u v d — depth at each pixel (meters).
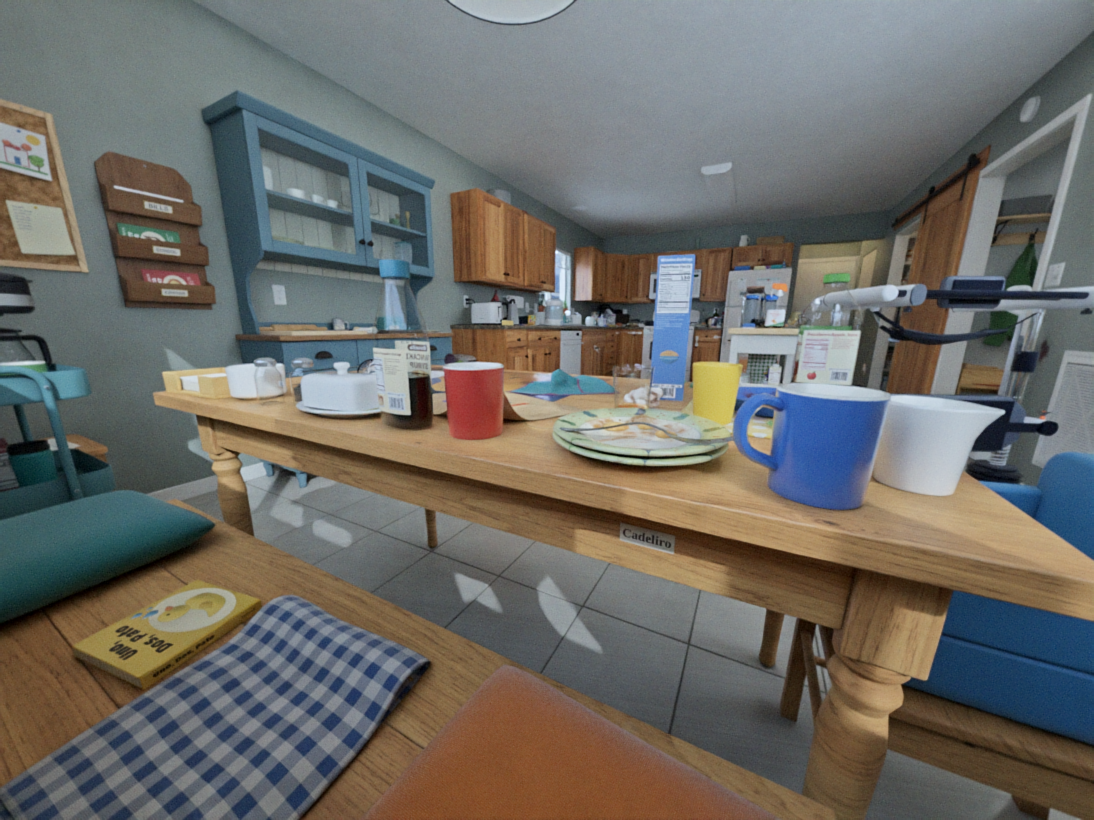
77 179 1.578
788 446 0.332
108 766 0.370
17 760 0.384
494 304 3.431
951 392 3.174
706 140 3.203
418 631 0.563
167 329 1.886
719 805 0.289
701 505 0.331
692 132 3.074
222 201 2.005
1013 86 2.407
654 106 2.716
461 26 1.995
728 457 0.449
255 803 0.345
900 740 0.481
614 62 2.264
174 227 1.856
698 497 0.342
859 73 2.325
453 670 0.499
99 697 0.454
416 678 0.484
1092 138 1.878
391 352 0.528
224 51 1.950
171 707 0.429
